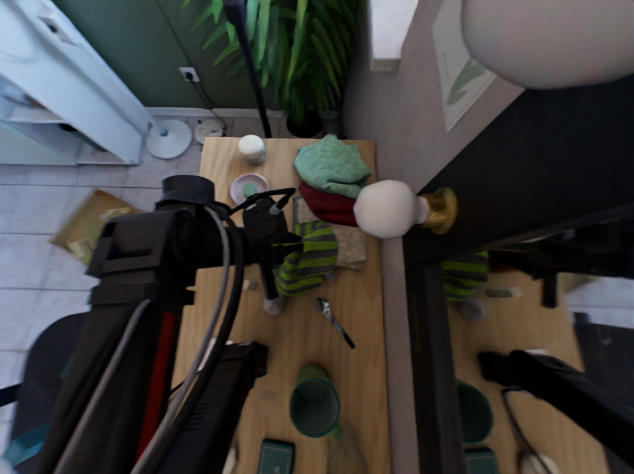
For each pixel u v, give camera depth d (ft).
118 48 3.952
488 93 0.764
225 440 0.862
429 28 1.182
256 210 0.907
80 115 3.721
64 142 4.447
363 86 2.807
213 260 0.954
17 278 4.404
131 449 0.450
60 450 0.385
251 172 2.081
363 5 2.947
